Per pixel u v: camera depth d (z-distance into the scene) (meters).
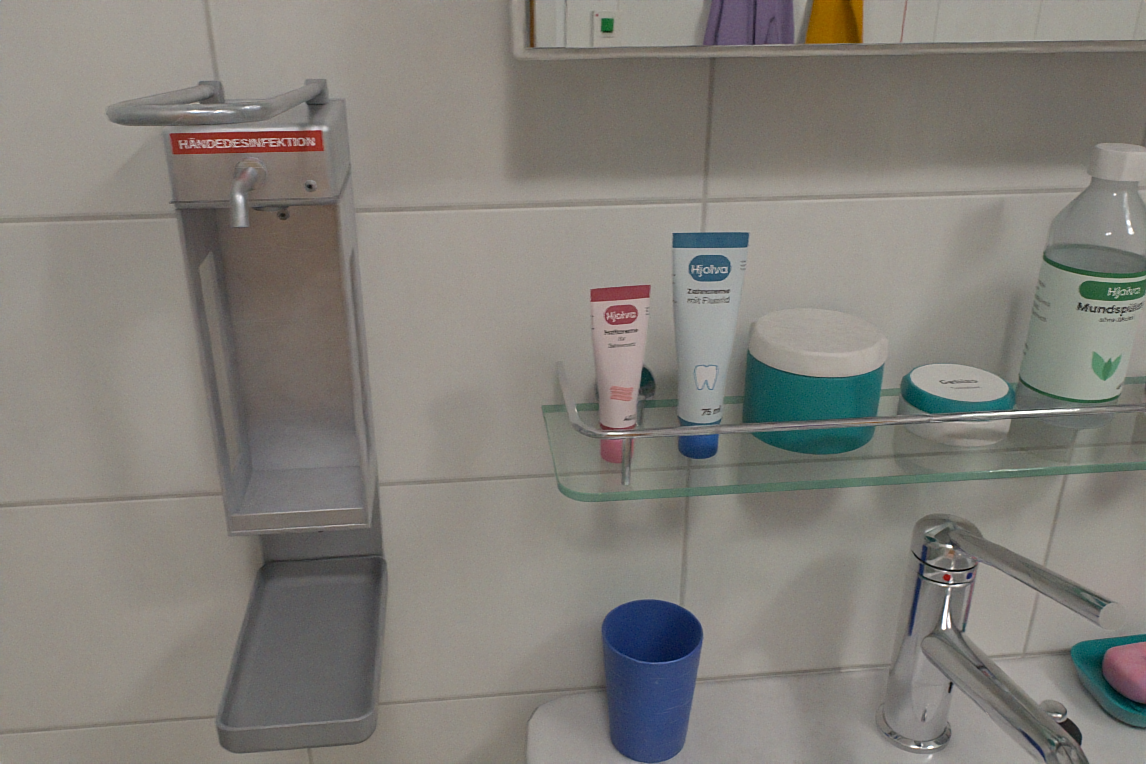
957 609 0.709
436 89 0.617
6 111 0.595
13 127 0.599
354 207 0.639
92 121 0.603
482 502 0.741
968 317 0.722
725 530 0.775
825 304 0.705
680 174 0.656
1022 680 0.831
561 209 0.657
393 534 0.744
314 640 0.683
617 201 0.658
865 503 0.779
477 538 0.753
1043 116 0.666
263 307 0.658
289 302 0.658
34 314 0.647
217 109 0.394
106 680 0.769
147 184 0.621
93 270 0.640
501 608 0.782
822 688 0.823
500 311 0.681
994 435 0.641
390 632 0.779
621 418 0.608
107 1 0.577
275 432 0.695
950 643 0.698
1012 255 0.706
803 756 0.756
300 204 0.551
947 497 0.785
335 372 0.682
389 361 0.687
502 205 0.651
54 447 0.686
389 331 0.678
